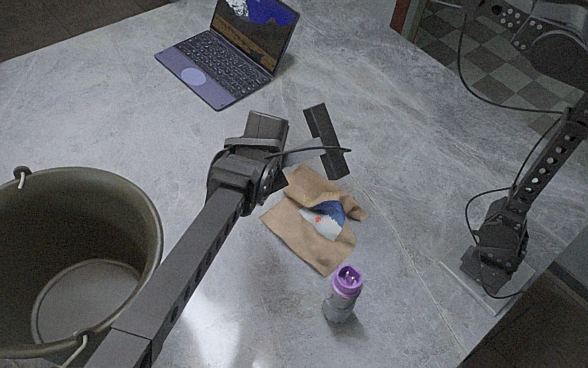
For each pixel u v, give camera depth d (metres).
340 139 1.238
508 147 1.290
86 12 2.812
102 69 1.292
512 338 1.903
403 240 1.076
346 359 0.904
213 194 0.560
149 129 1.185
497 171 1.233
